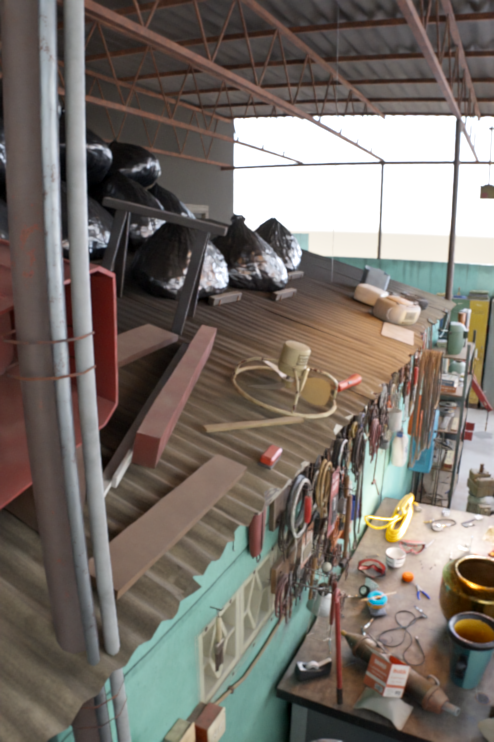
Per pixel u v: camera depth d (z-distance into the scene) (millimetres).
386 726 1942
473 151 7284
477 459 6759
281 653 2238
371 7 4446
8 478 929
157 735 1351
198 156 9443
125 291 2941
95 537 851
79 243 734
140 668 1243
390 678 1991
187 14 4848
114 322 1013
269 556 1963
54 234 692
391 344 3395
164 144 8504
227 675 1747
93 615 855
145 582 1083
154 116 5650
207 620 1545
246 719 1959
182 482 1456
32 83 657
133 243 3723
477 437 7506
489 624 2126
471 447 7151
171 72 6842
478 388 7121
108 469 1379
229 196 10632
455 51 5307
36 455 788
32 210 697
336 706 2044
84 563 820
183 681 1452
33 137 674
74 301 755
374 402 2884
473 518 3470
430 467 4918
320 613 2269
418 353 4141
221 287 3190
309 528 1996
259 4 4543
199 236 2485
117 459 1432
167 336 2361
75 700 803
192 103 9031
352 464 2292
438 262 8880
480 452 6979
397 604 2669
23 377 721
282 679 2192
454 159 5426
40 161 686
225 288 3266
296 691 2126
